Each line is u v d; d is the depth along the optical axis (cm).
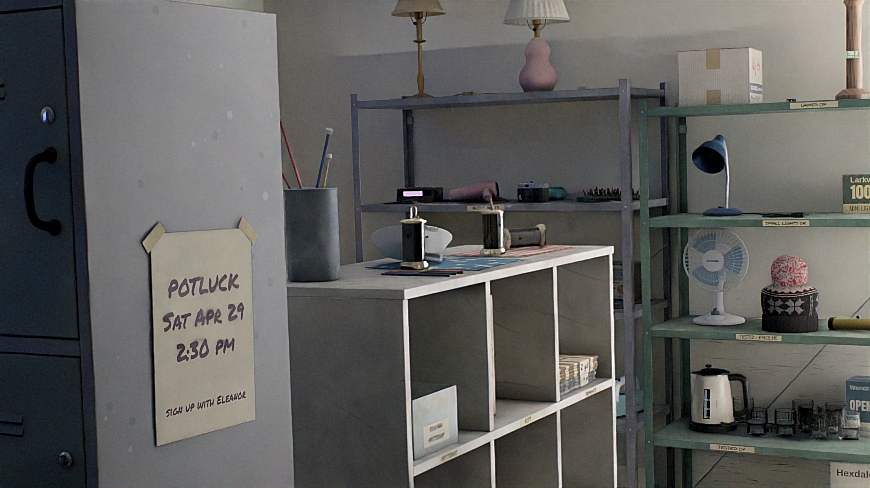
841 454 458.0
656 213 530.5
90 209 165.6
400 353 235.3
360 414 240.3
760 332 471.0
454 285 250.2
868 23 486.3
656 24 524.5
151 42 175.2
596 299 322.6
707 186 519.7
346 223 600.4
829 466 505.6
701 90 477.2
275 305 199.9
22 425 172.7
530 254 299.0
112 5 168.7
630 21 529.5
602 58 536.3
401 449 236.8
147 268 174.9
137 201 173.1
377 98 587.7
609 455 324.2
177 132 179.9
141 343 173.9
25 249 170.0
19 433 172.7
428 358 270.5
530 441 297.5
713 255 490.3
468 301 265.1
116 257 169.7
